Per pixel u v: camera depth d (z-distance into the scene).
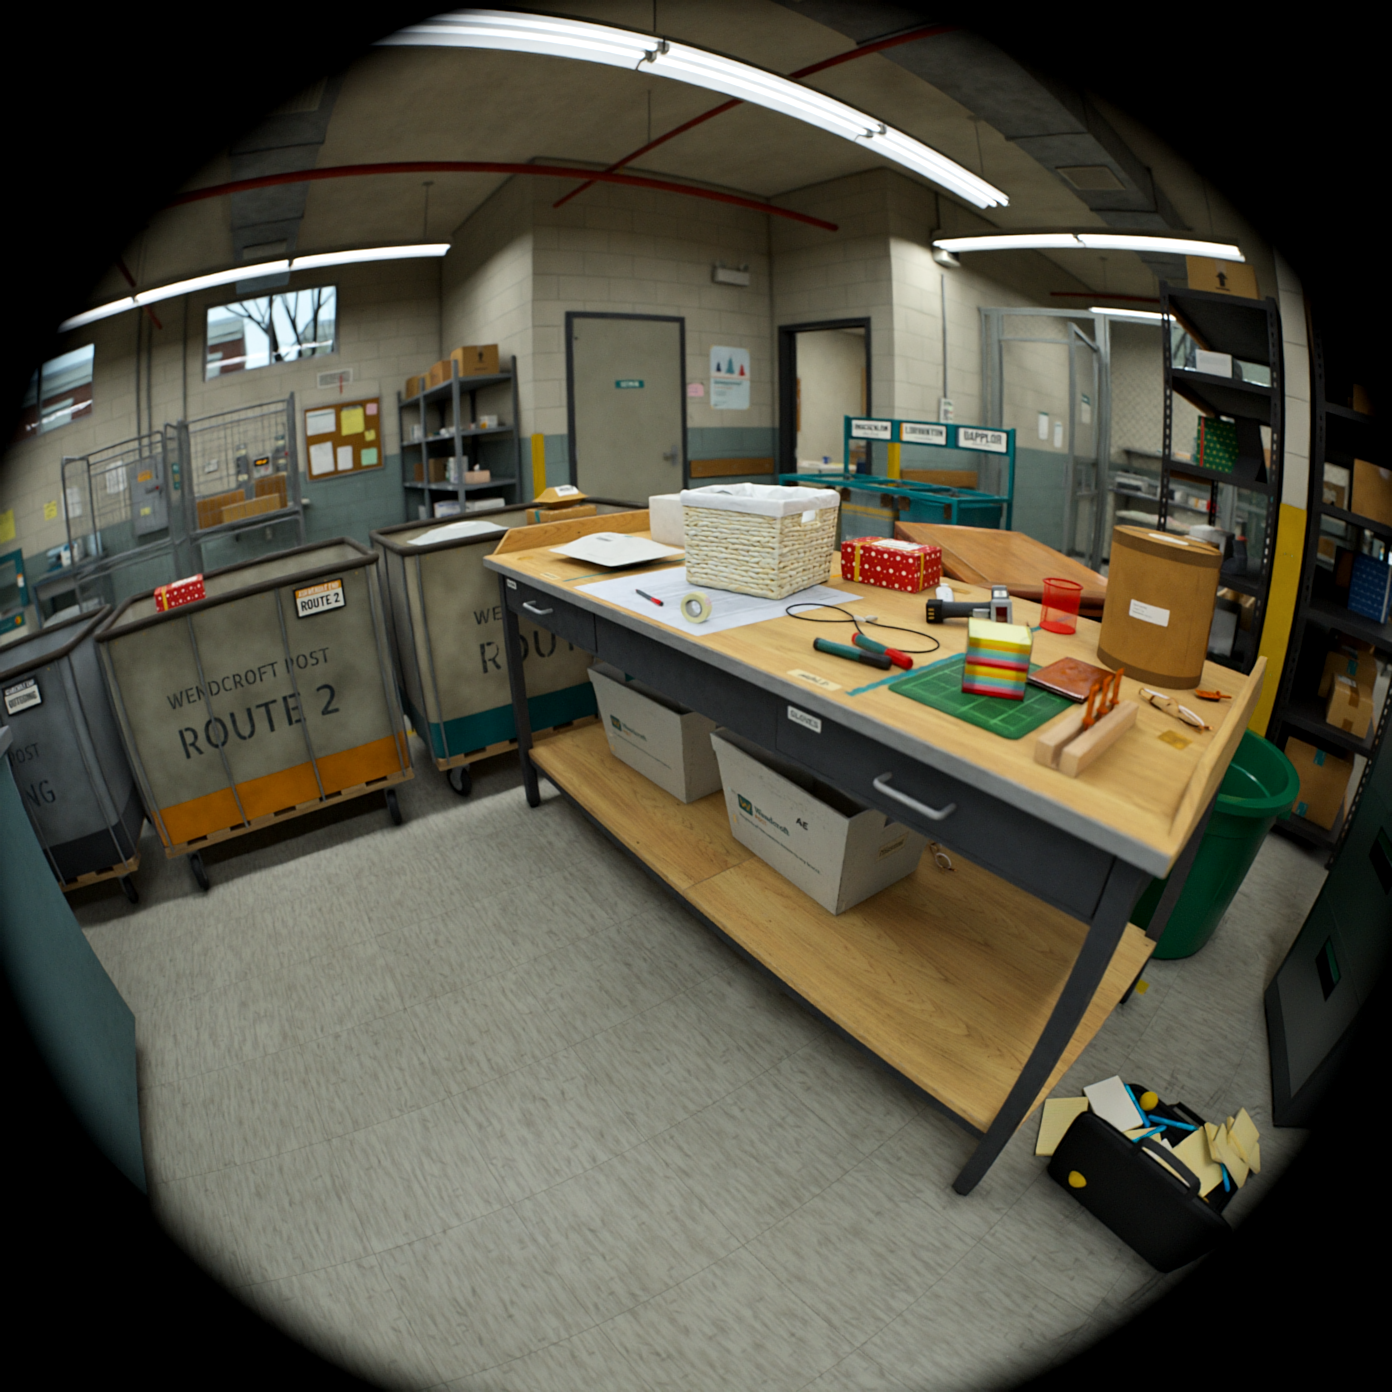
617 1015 1.441
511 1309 0.748
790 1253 0.877
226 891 1.740
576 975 1.558
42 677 1.196
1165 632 0.900
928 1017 1.135
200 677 1.564
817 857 1.407
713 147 3.363
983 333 4.591
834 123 2.091
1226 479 1.672
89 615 1.683
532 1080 1.254
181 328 3.810
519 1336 0.697
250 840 2.013
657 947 1.655
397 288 4.982
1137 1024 1.242
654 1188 1.020
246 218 2.441
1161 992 1.315
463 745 2.202
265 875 1.840
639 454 4.717
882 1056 1.078
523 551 1.974
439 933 1.674
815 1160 1.067
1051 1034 0.736
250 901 1.713
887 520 3.081
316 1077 1.173
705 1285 0.822
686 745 1.765
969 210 4.108
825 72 2.177
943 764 0.771
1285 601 1.561
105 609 1.648
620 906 1.805
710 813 1.825
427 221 4.255
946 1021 1.120
